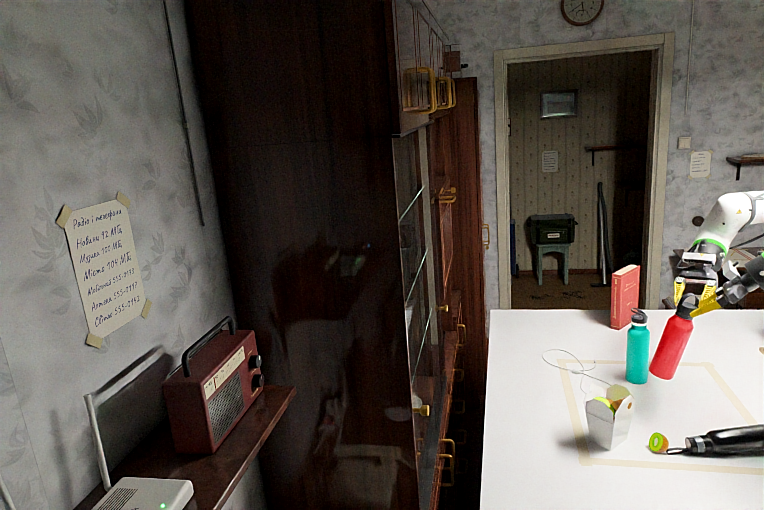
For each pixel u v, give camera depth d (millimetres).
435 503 1563
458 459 2553
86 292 853
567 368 2088
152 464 905
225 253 1303
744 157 3420
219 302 1268
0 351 704
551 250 5309
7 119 724
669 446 1594
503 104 3700
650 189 3713
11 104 731
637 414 1761
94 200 878
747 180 3571
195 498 814
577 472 1517
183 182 1133
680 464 1516
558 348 2257
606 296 4987
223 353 983
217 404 930
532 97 5265
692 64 3443
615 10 3436
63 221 810
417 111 1421
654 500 1393
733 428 1538
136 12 998
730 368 1993
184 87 1148
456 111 2881
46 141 786
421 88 1523
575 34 3514
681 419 1717
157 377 1028
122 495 792
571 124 5270
